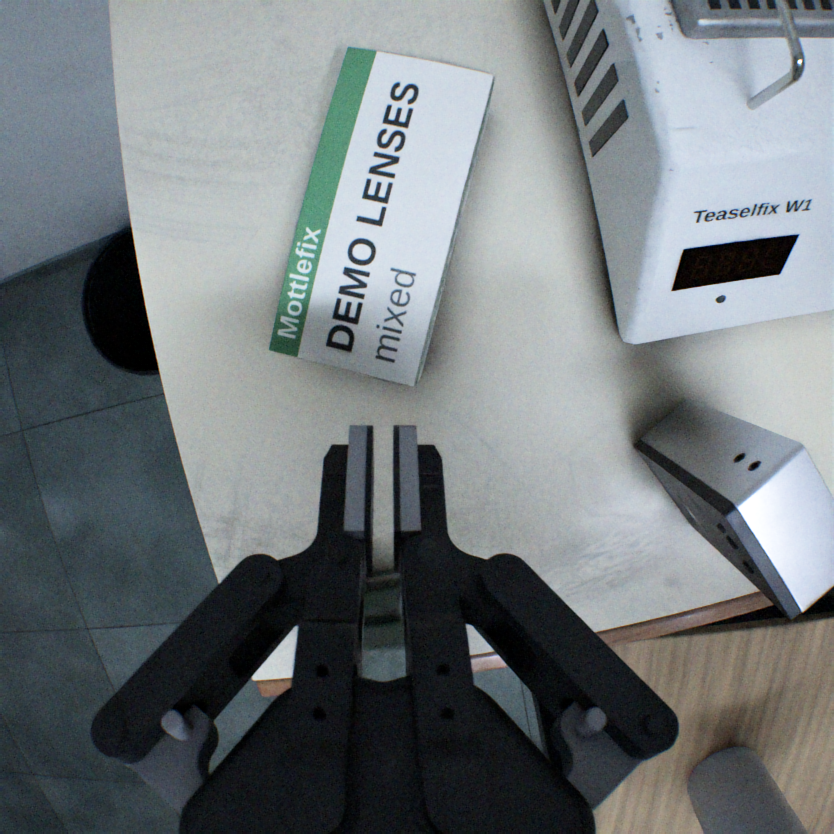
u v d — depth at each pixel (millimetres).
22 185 661
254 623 122
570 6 218
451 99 236
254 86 284
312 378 311
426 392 310
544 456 314
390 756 103
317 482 321
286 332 257
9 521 1297
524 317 302
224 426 318
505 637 141
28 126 511
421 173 243
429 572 131
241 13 276
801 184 189
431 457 161
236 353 310
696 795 510
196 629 117
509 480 317
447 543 137
